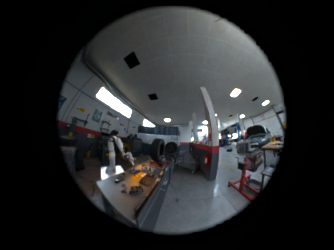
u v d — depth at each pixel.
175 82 2.292
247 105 2.248
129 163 1.844
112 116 2.203
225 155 2.608
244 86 1.205
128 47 0.595
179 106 4.236
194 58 1.118
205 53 0.845
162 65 1.491
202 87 2.266
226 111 3.978
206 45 0.598
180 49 0.895
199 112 4.856
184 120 7.009
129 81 1.963
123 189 0.189
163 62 1.372
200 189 0.697
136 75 1.754
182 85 2.429
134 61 1.128
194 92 2.767
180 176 1.501
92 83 0.743
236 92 1.786
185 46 0.782
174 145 2.757
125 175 0.413
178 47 0.838
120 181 0.272
